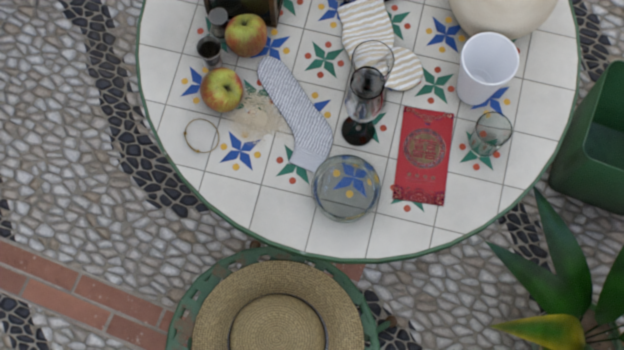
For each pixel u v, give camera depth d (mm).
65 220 2026
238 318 1429
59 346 1940
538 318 1517
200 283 1533
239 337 1405
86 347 1939
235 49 1328
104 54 2153
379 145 1328
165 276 1987
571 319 1567
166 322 1956
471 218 1294
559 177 1949
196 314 1517
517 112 1344
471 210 1297
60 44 2161
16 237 2014
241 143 1328
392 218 1294
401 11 1396
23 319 1958
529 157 1322
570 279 1647
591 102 1830
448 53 1374
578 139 1818
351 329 1501
